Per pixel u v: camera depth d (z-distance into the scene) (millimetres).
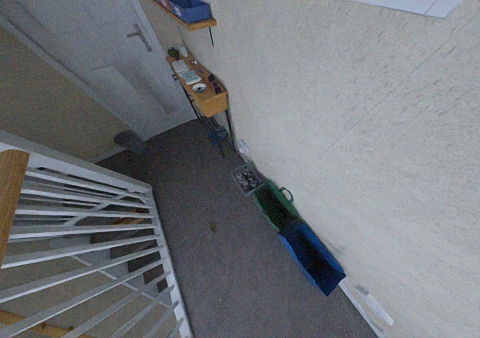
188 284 1011
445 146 214
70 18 833
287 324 891
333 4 239
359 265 622
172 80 1407
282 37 356
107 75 1111
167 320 1672
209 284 1007
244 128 998
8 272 876
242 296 968
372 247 483
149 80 1297
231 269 1049
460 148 202
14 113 989
